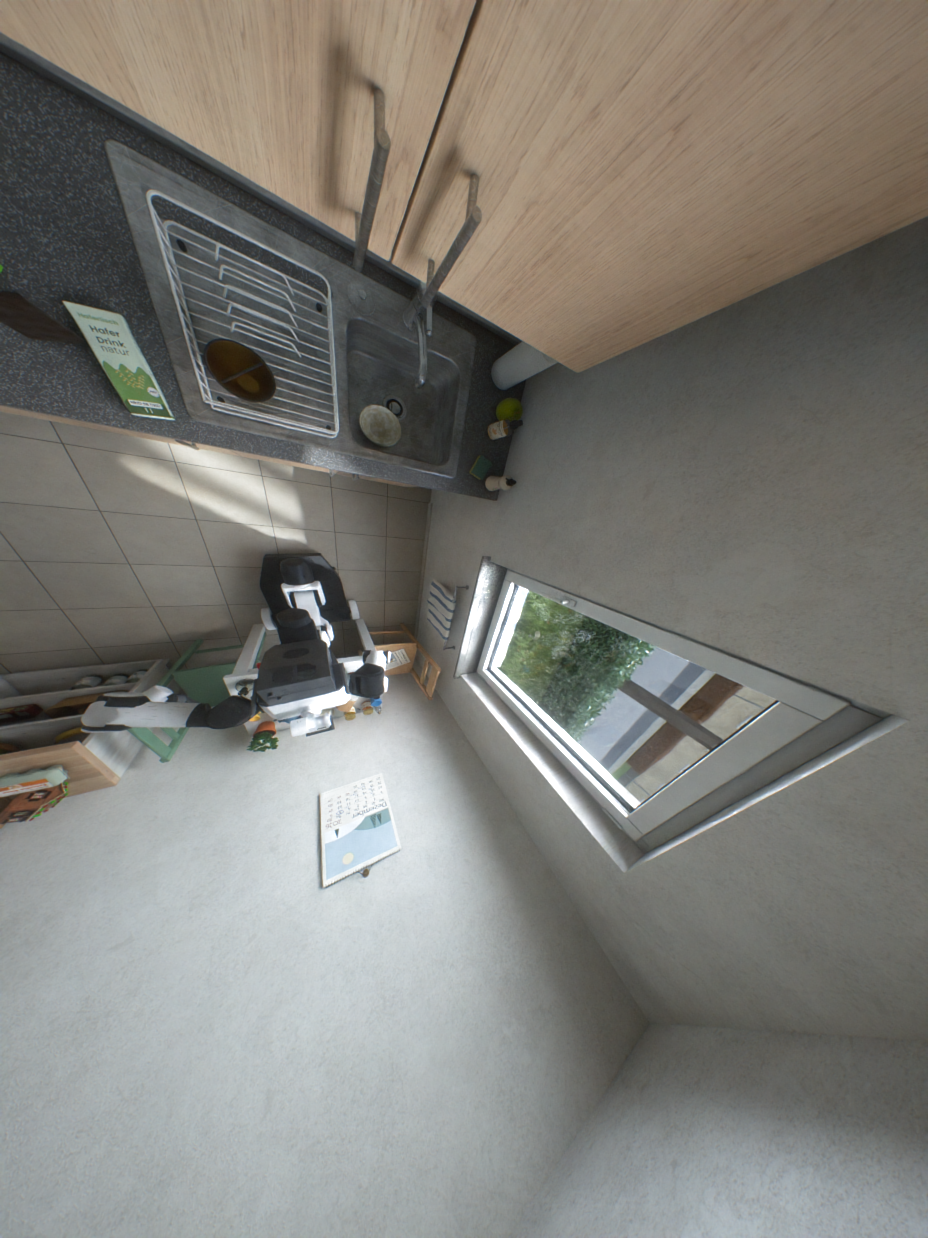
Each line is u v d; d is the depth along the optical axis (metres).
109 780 1.200
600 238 0.304
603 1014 0.828
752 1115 0.469
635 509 0.698
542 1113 0.675
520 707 1.402
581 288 0.369
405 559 2.070
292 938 0.883
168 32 0.206
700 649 0.688
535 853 1.210
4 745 1.133
